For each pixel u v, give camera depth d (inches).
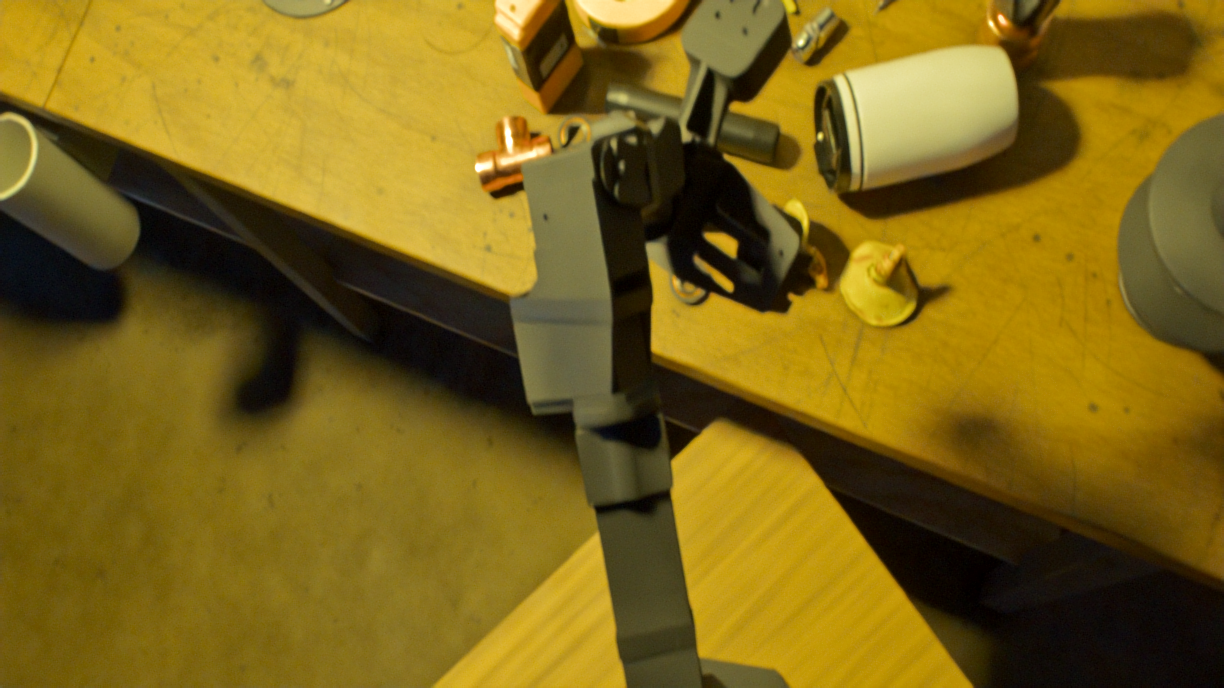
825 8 36.86
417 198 38.79
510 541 71.34
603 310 20.26
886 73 33.42
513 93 39.09
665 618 21.53
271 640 72.65
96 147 49.40
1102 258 34.05
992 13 34.13
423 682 70.19
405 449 74.12
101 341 80.29
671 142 21.93
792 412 35.33
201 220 70.25
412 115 39.62
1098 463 32.66
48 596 76.26
